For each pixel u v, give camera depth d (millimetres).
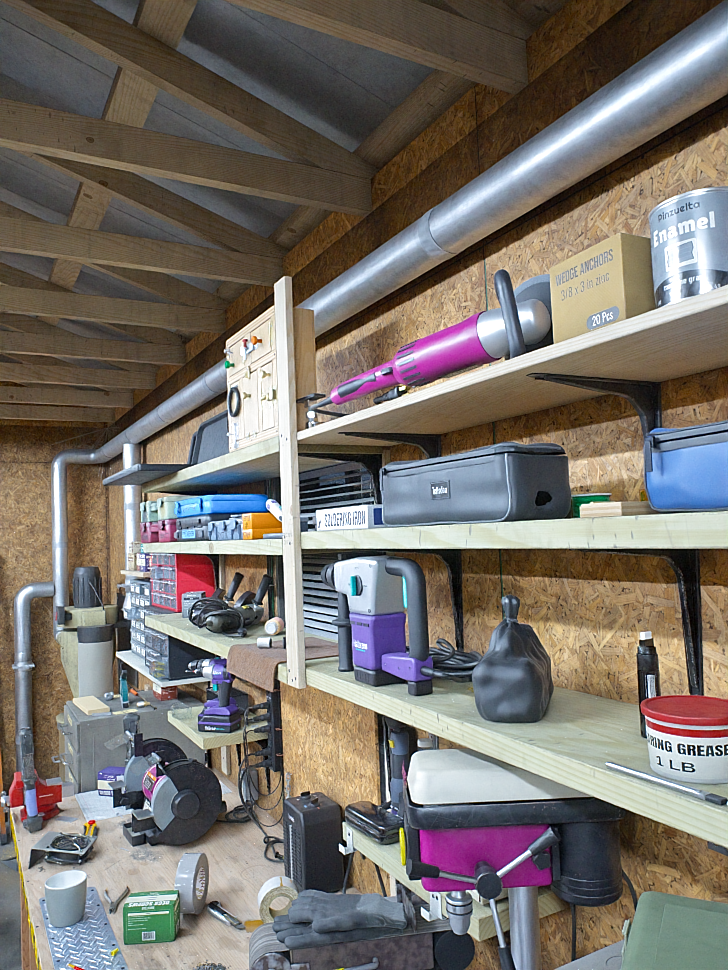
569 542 927
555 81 1341
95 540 5315
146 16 1631
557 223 1339
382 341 1895
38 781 2650
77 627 4459
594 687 1268
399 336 1822
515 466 1077
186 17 1608
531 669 1100
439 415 1390
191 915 1927
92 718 2976
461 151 1593
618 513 895
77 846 2274
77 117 1591
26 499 5115
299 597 1644
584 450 1285
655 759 858
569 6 1309
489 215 1350
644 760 908
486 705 1111
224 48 1725
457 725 1139
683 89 981
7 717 4957
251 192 1803
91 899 2031
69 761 3145
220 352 3067
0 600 4990
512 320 1061
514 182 1262
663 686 1143
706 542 757
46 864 2269
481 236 1427
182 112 1988
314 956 1317
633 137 1081
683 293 800
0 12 1779
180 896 1883
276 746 2491
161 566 3385
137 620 3766
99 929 1871
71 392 4439
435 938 1359
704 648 1079
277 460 1923
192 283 3035
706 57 936
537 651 1190
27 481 5127
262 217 2412
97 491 5347
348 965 1324
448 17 1322
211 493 3055
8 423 5096
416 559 1760
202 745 2433
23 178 2525
